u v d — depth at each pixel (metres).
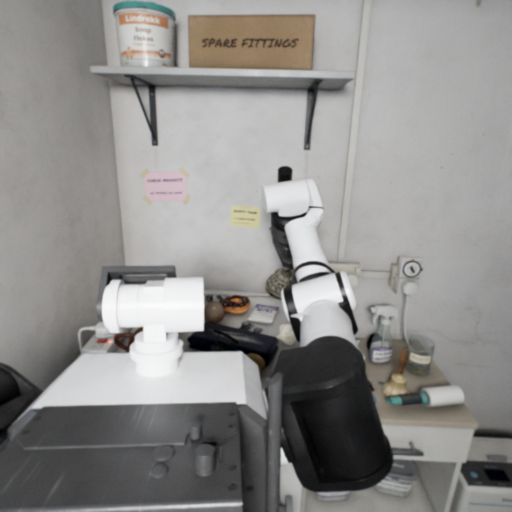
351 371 0.404
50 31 0.880
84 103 1.052
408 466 1.275
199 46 0.971
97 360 0.470
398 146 1.231
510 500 1.137
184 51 1.170
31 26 0.811
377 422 0.433
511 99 1.172
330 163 1.257
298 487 0.932
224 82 1.092
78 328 1.068
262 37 0.948
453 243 1.325
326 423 0.412
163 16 0.993
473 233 1.311
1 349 0.757
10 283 0.776
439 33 1.124
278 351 1.000
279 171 0.843
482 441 1.310
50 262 0.917
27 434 0.321
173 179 1.296
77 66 1.007
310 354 0.464
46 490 0.263
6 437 0.389
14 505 0.249
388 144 1.230
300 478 0.440
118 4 0.967
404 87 1.175
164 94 1.212
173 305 0.414
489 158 1.230
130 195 1.322
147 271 0.445
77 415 0.350
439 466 1.201
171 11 1.008
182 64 1.182
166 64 1.036
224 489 0.266
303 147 1.245
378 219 1.310
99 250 1.182
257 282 1.405
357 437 0.413
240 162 1.269
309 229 0.769
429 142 1.223
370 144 1.233
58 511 0.247
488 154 1.226
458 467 1.102
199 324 0.425
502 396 1.515
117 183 1.302
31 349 0.855
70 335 1.025
